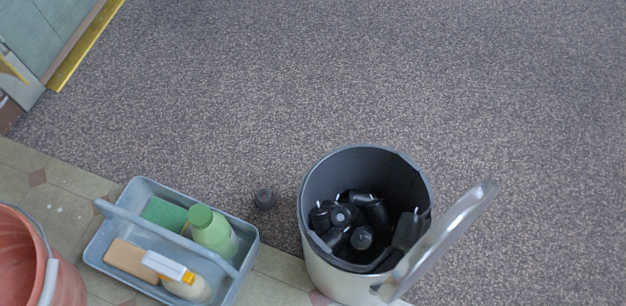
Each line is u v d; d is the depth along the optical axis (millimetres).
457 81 1208
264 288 1023
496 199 1083
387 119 1174
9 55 1112
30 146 1183
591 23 1260
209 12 1325
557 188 1088
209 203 1107
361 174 918
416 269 577
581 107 1165
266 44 1276
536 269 1019
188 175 1136
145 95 1228
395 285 595
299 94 1211
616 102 1167
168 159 1155
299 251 1055
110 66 1268
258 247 1016
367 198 940
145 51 1282
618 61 1212
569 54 1226
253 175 1130
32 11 1157
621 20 1260
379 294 631
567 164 1109
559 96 1180
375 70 1230
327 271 816
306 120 1181
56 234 1089
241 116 1193
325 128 1171
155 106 1214
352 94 1205
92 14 1336
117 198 1117
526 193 1086
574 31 1253
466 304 997
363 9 1308
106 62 1273
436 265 1031
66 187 1133
